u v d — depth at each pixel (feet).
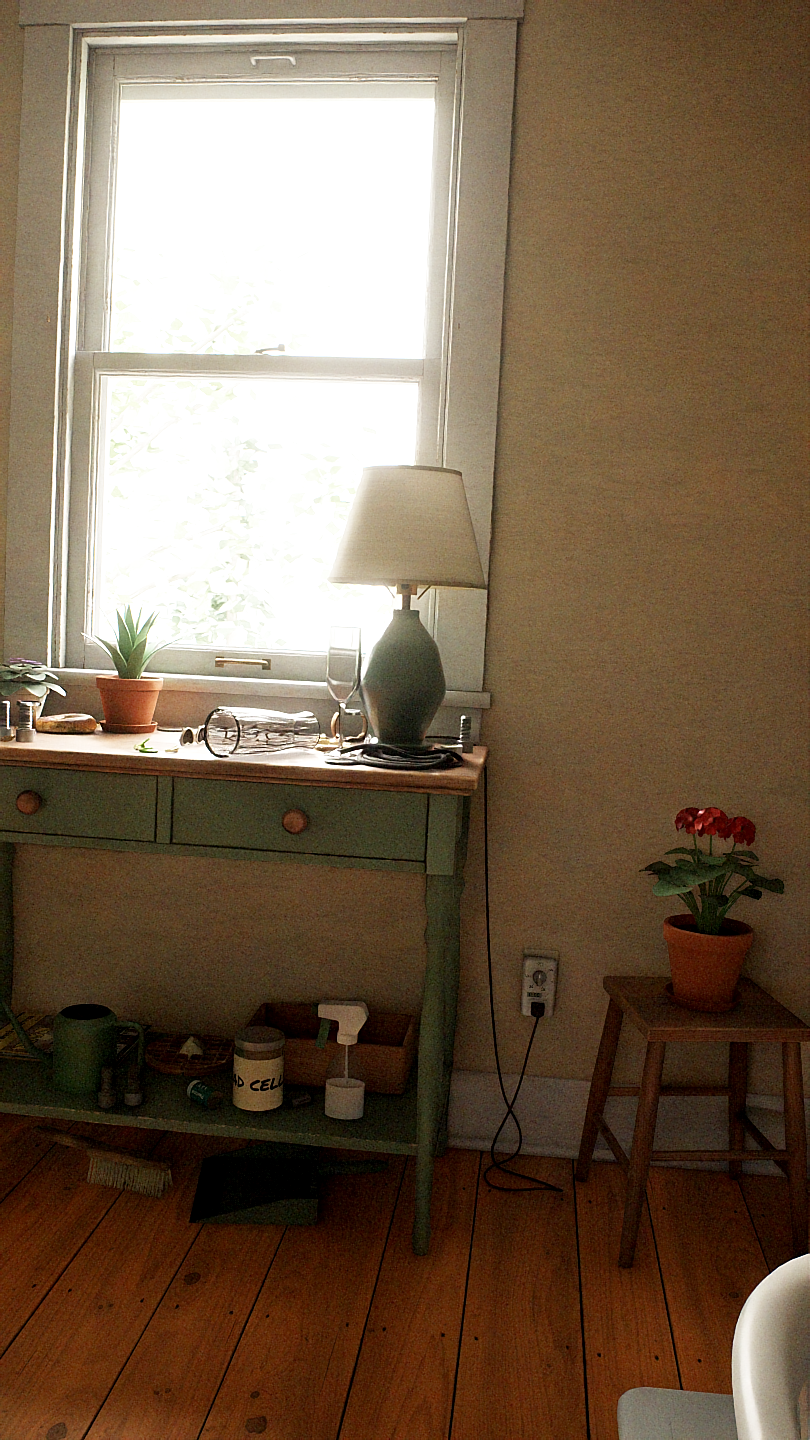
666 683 7.401
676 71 7.103
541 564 7.429
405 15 7.185
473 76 7.182
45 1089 6.756
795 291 7.130
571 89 7.181
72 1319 5.599
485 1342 5.592
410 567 6.454
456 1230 6.639
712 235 7.158
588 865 7.544
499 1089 7.666
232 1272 6.094
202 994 7.898
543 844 7.565
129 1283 5.936
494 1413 5.074
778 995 7.474
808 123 7.042
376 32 7.290
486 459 7.358
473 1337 5.628
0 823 6.401
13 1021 6.884
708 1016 6.500
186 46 7.648
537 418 7.361
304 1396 5.130
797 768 7.352
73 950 7.975
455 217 7.320
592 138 7.190
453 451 7.376
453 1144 7.687
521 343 7.336
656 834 7.481
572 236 7.251
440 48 7.470
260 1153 7.375
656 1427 3.783
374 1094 6.945
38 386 7.637
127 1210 6.667
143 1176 6.885
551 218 7.256
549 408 7.348
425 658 6.751
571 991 7.620
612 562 7.380
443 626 7.469
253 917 7.816
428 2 7.163
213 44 7.612
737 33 7.045
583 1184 7.262
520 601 7.462
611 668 7.431
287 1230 6.548
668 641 7.379
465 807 7.321
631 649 7.409
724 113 7.092
